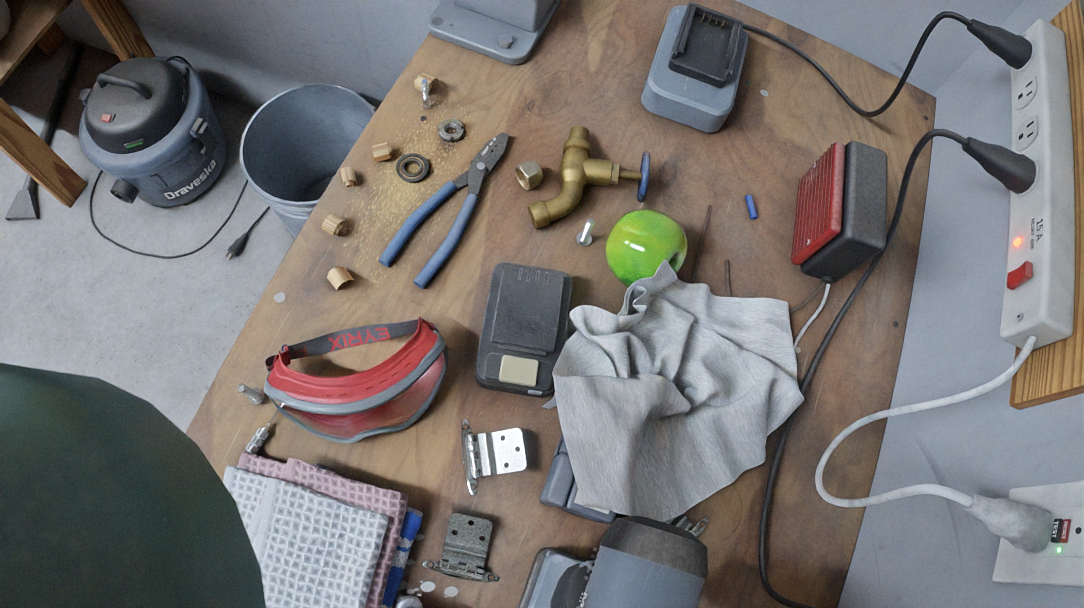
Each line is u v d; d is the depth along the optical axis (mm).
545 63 703
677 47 640
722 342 577
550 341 547
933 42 696
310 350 565
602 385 536
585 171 625
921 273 641
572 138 643
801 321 622
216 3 1280
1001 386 442
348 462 546
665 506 538
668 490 542
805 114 711
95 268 1505
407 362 512
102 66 1715
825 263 601
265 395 559
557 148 666
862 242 548
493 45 689
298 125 1395
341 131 1452
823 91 726
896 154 705
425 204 619
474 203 626
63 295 1474
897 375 612
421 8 1061
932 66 728
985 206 556
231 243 1556
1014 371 393
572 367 565
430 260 601
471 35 692
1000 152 428
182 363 1446
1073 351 362
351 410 490
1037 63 461
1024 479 377
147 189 1447
